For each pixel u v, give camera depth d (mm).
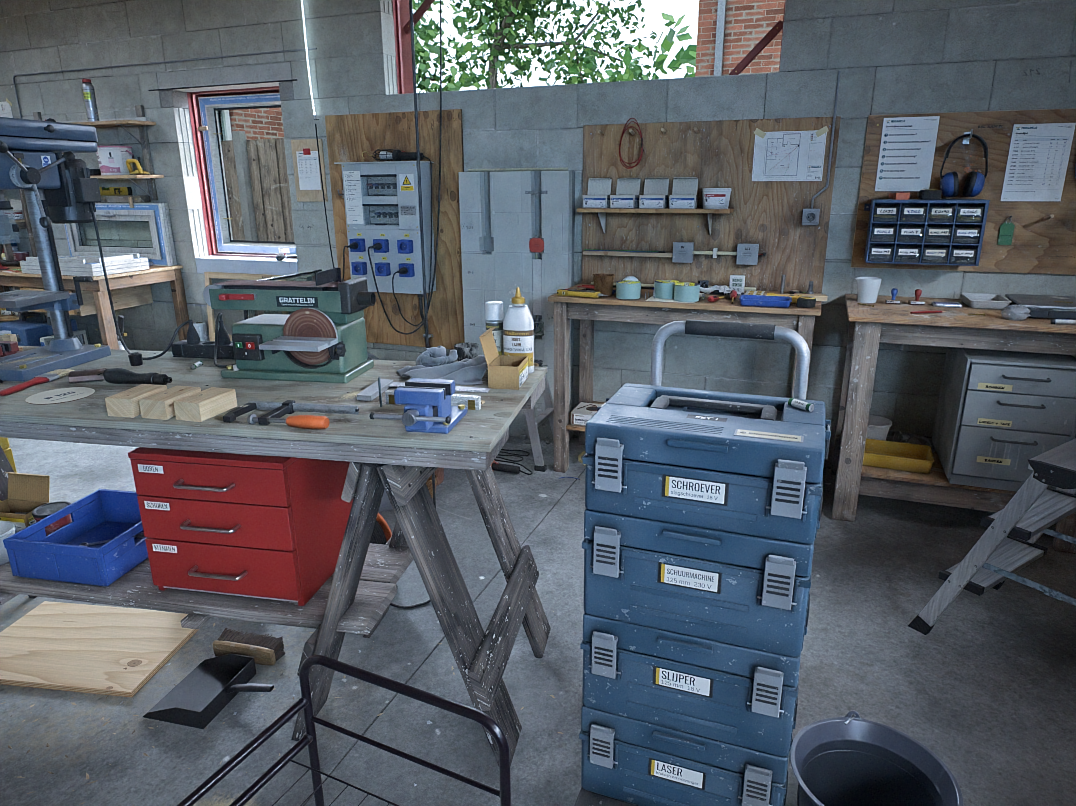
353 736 1182
